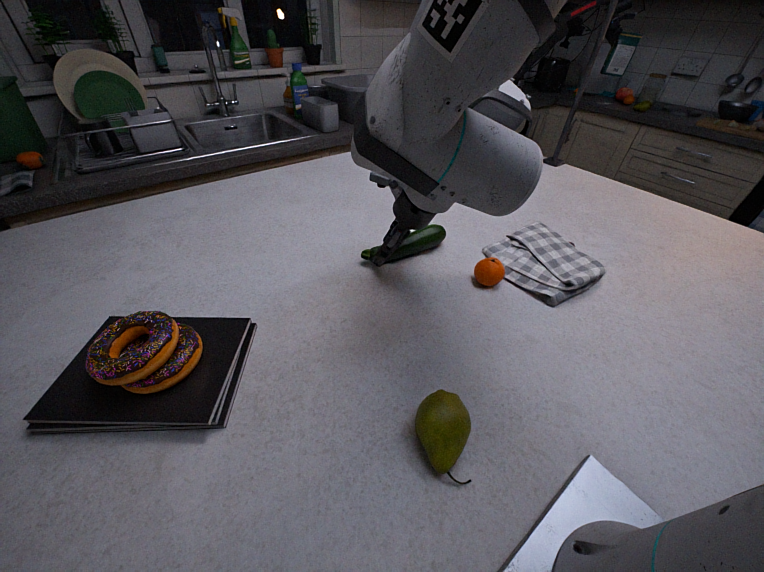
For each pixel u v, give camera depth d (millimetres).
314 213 808
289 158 1183
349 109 1327
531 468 364
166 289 578
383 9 1638
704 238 771
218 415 389
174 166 961
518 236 682
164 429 385
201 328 476
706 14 1737
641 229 794
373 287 598
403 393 433
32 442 367
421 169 321
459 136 308
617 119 1816
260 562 294
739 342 516
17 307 533
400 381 447
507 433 394
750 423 409
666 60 1945
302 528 315
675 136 1639
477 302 574
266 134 1525
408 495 340
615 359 485
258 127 1490
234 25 1329
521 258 638
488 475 357
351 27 1593
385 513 327
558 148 1098
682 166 1662
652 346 506
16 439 369
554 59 2038
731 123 1510
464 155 316
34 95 1057
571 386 447
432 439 344
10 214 782
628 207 887
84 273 606
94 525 310
